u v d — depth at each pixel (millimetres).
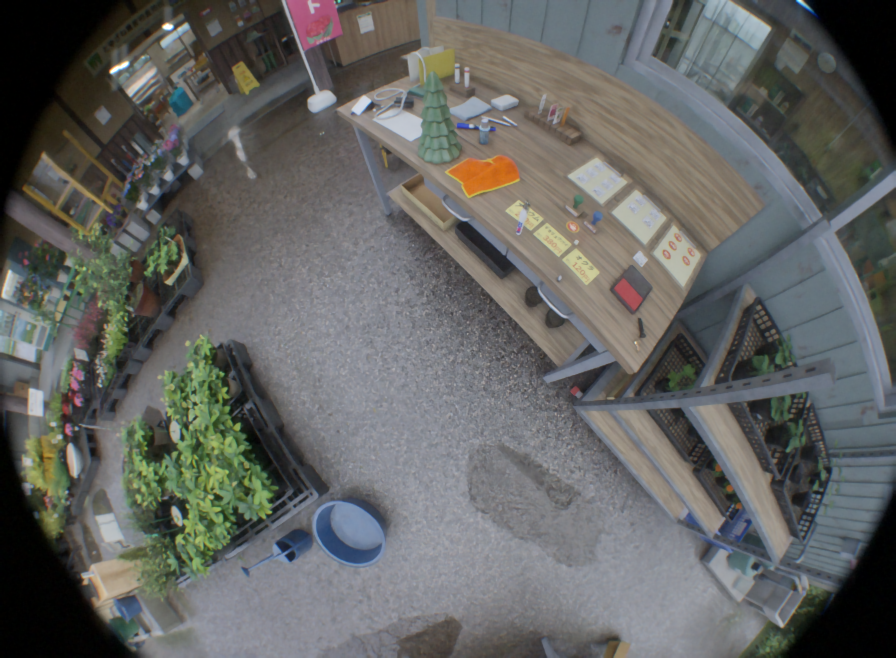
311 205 1817
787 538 291
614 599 958
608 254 692
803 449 385
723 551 875
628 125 653
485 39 744
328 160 1970
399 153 832
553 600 1004
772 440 404
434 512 1223
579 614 945
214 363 1216
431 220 1509
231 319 1558
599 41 490
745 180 439
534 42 632
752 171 405
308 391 1418
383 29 2439
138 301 1206
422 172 811
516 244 700
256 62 2576
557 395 1399
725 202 537
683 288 656
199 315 1574
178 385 1120
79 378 1053
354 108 886
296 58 3082
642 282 663
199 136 2536
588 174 779
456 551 1147
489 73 895
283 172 1969
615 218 725
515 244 700
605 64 547
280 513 1074
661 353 952
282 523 1145
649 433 860
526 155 807
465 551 1146
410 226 1720
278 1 1930
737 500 633
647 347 613
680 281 663
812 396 453
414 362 1466
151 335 1402
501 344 1488
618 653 678
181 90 2738
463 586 1068
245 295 1609
